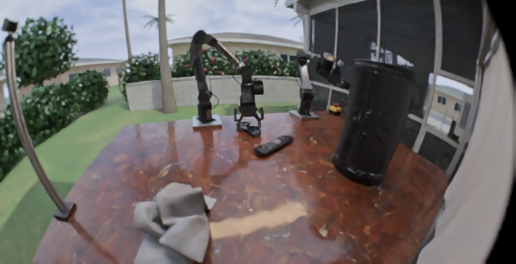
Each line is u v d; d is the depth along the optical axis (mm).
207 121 762
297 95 5139
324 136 676
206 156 521
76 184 315
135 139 615
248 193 373
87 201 275
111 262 165
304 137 665
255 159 511
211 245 243
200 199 278
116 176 387
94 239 193
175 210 251
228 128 743
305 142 622
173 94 3844
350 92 408
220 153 541
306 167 467
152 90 4079
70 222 200
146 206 254
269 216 307
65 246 143
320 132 718
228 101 4733
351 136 385
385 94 274
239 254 228
